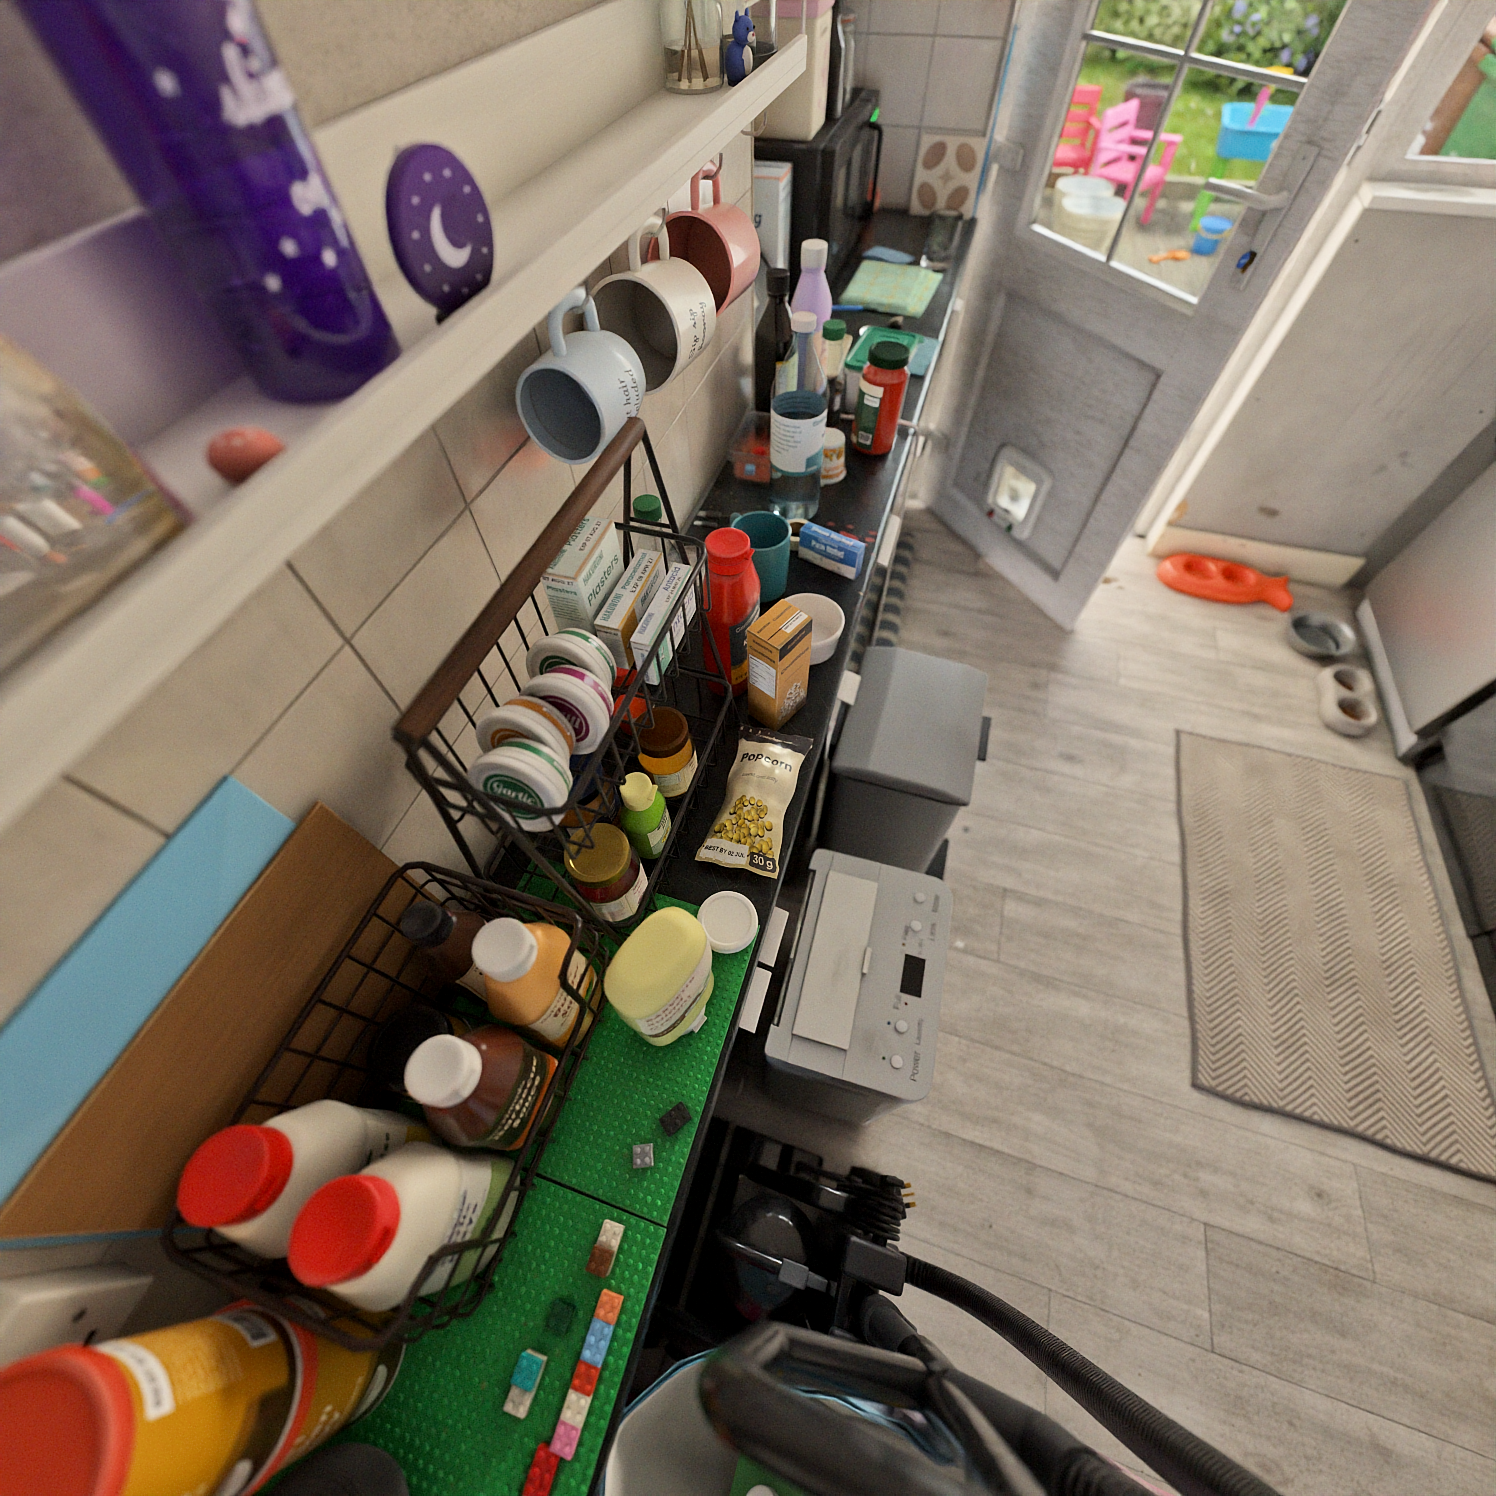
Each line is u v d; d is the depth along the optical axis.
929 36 1.474
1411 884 1.590
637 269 0.563
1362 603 2.067
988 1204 1.252
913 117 1.589
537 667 0.519
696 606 0.566
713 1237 0.827
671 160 0.484
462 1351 0.473
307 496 0.267
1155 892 1.597
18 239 0.249
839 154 1.248
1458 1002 1.436
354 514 0.418
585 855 0.564
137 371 0.287
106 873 0.328
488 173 0.452
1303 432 1.863
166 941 0.360
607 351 0.510
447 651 0.539
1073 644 2.062
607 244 0.431
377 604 0.454
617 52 0.557
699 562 0.542
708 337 0.648
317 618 0.411
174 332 0.297
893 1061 0.898
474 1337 0.477
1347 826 1.680
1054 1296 1.174
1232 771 1.780
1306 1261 1.195
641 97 0.607
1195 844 1.661
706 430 0.995
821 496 1.040
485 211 0.344
